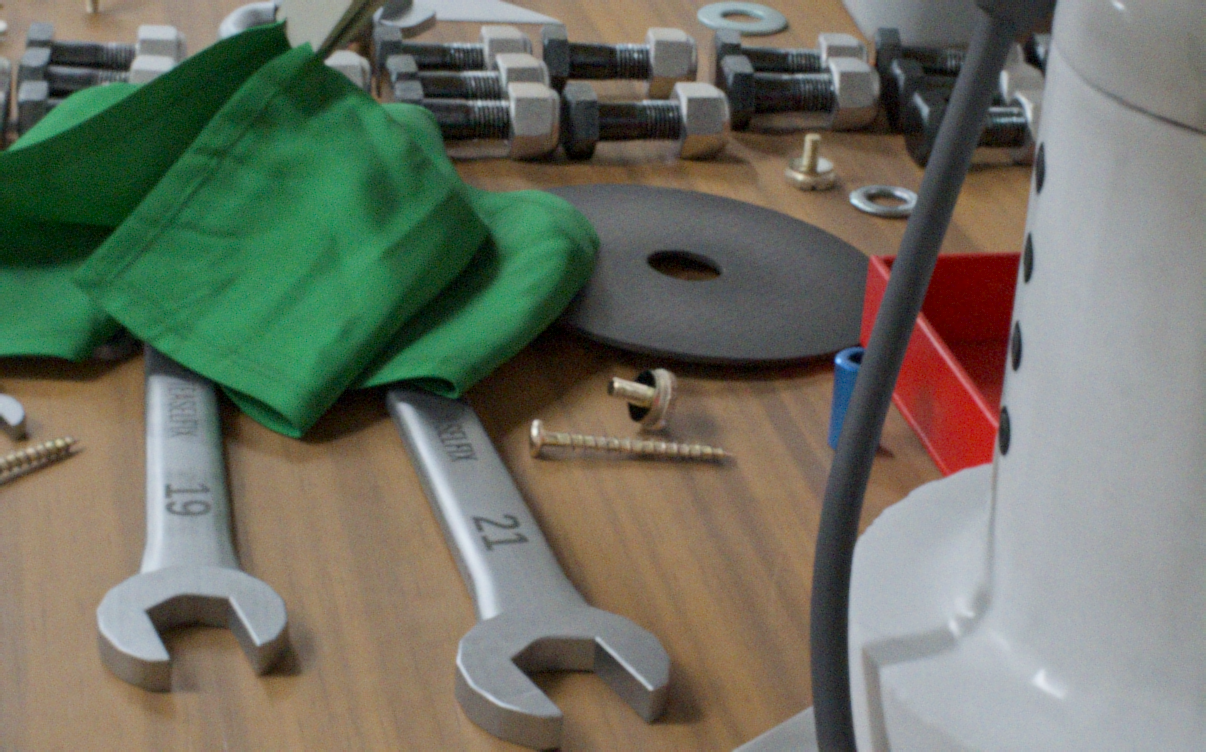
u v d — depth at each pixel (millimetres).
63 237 774
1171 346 395
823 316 769
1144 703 417
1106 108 393
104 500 655
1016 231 848
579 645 596
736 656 610
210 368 696
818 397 732
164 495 642
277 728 571
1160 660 414
